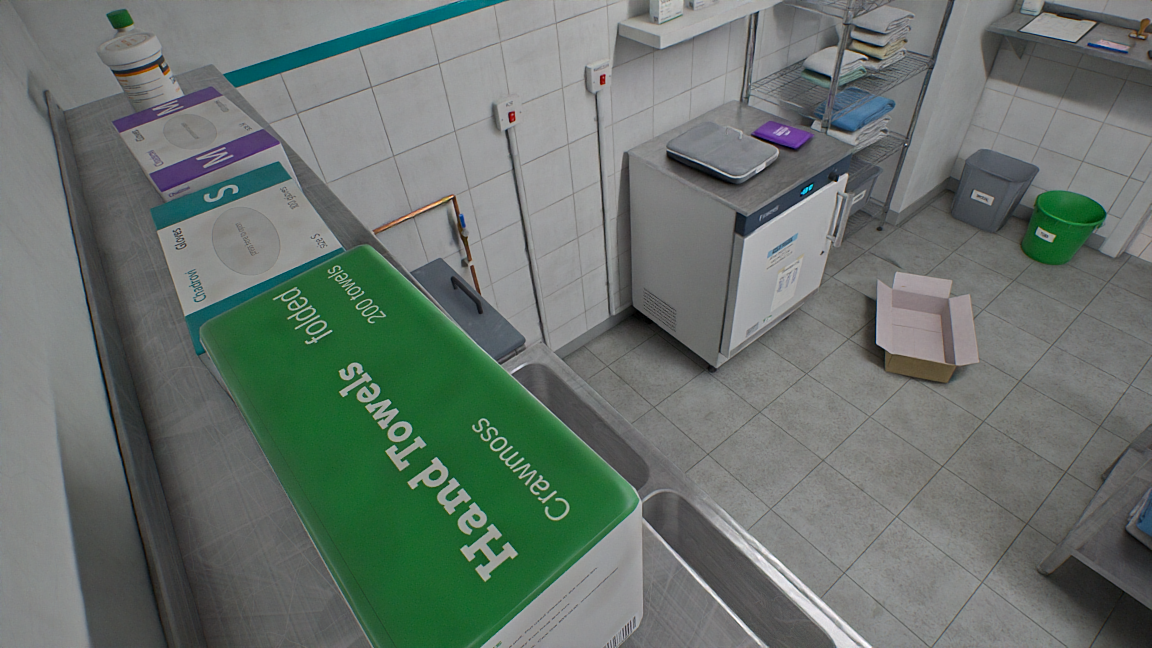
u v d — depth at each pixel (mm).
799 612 1027
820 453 2240
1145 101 2499
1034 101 2836
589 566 217
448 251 1974
